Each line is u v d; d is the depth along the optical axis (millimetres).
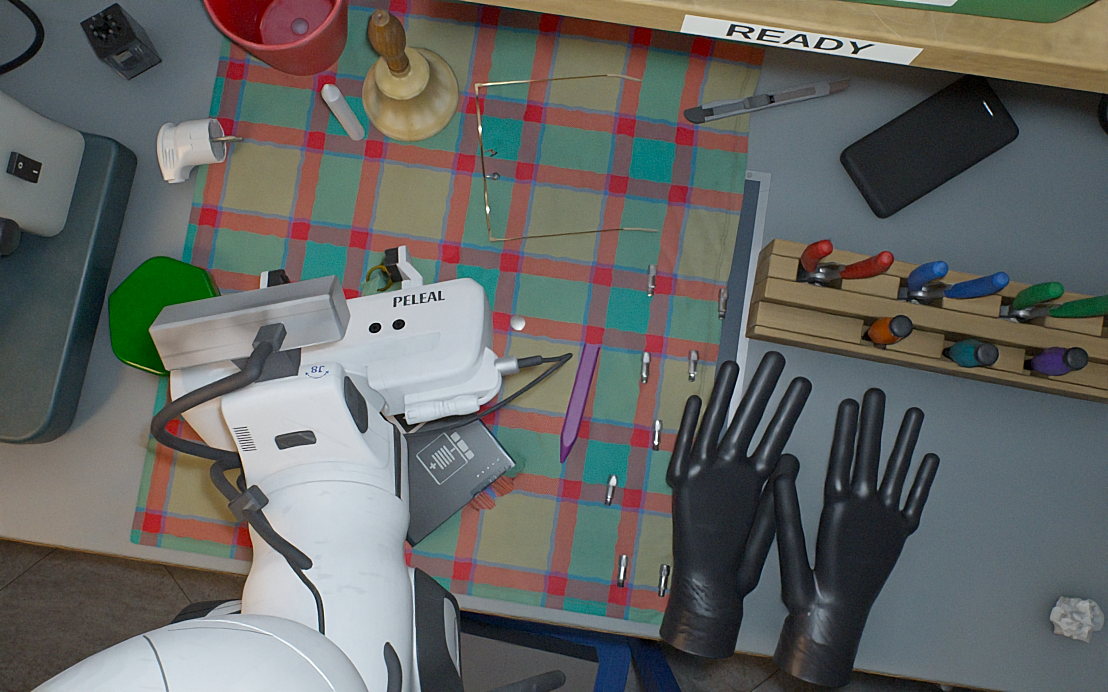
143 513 802
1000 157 829
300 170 827
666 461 805
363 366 585
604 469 805
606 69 835
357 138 823
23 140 707
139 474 806
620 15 357
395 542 523
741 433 734
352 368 576
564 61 836
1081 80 353
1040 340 757
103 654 293
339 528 501
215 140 797
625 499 803
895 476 742
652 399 810
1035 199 825
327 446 515
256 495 504
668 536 800
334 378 497
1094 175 827
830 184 827
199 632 315
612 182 826
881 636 794
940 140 814
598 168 827
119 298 796
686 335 814
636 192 825
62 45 838
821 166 828
